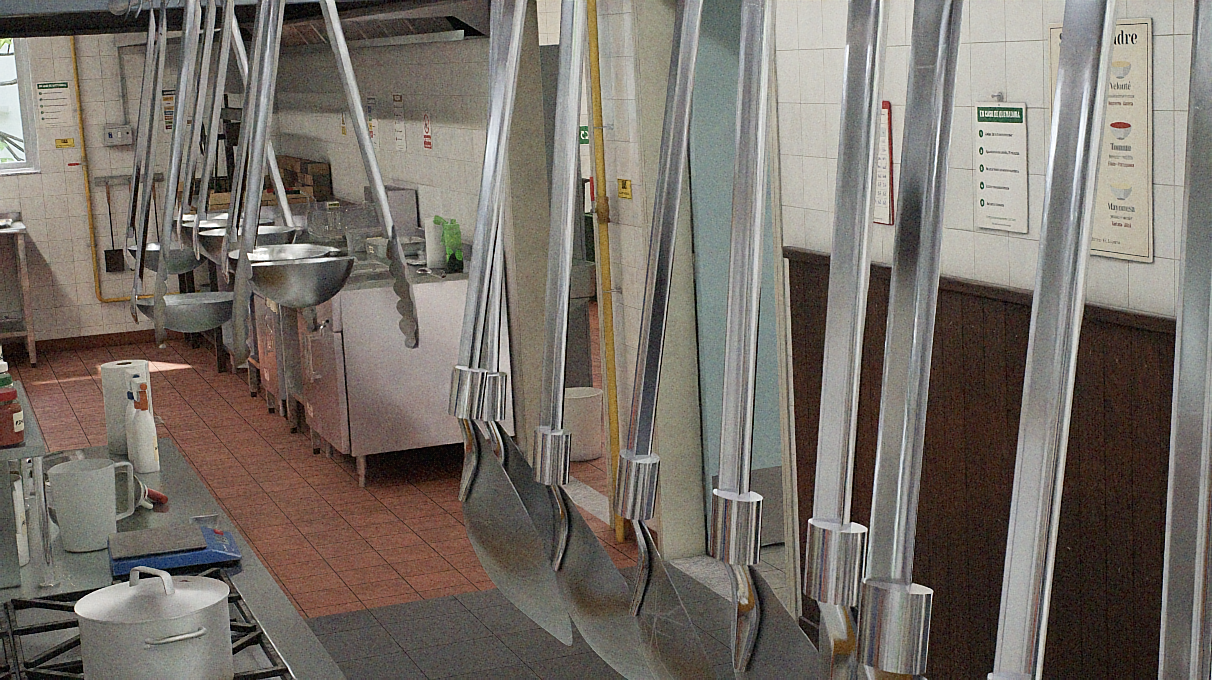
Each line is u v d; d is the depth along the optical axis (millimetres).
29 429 3530
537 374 7961
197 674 2707
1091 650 4114
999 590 4451
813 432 5314
